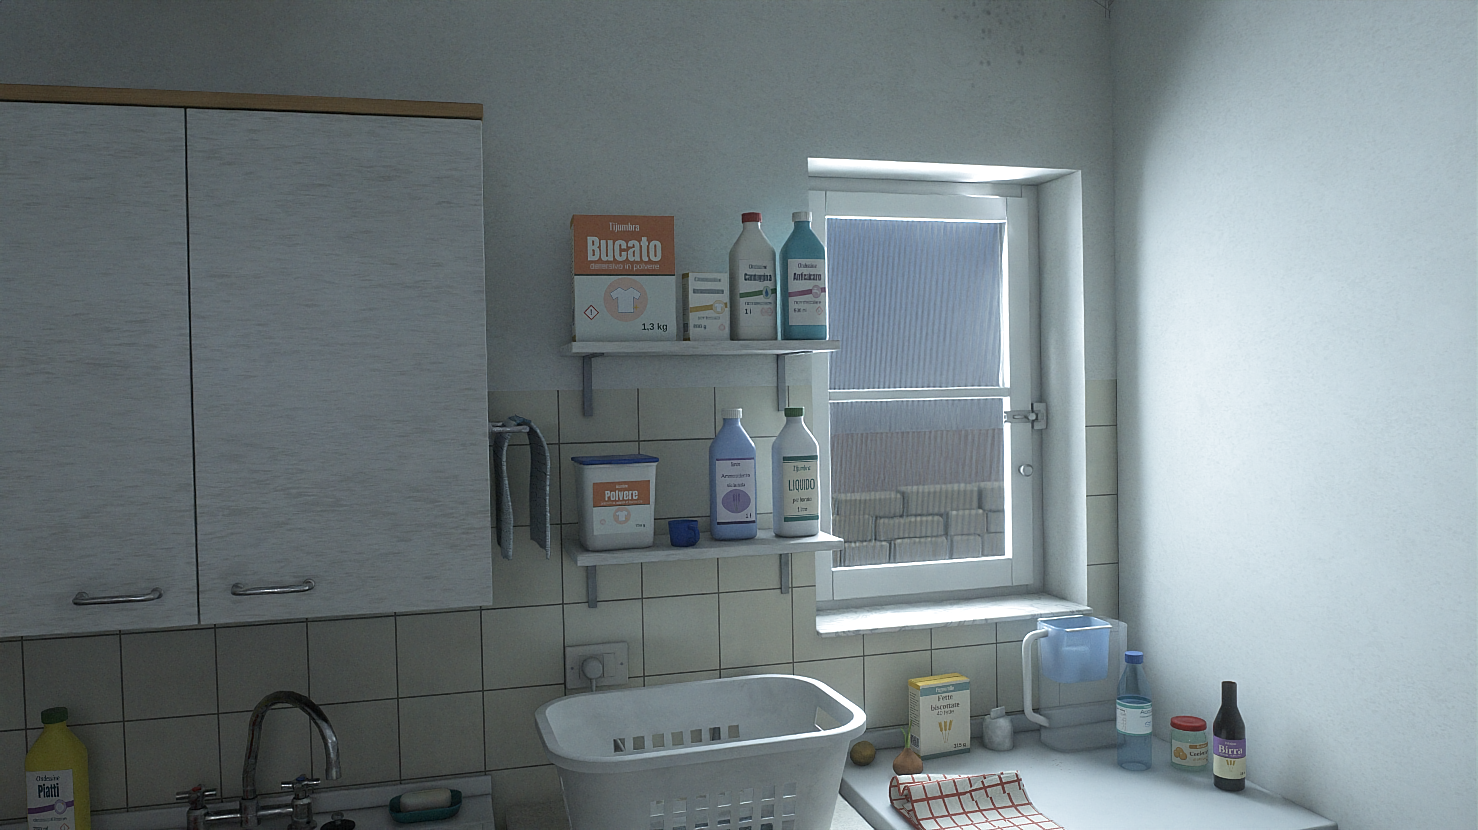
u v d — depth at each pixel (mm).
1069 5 2237
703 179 2028
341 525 1531
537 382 1949
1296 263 1783
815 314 1929
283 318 1506
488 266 1923
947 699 2074
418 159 1553
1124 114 2227
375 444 1542
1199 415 2027
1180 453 2083
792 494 1936
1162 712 2152
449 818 1816
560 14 1951
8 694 1722
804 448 1943
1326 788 1741
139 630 1775
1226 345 1951
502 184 1927
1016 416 2363
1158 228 2131
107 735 1763
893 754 2095
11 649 1723
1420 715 1565
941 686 2068
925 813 1757
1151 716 1974
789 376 2080
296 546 1515
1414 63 1548
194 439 1477
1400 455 1592
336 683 1861
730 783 1545
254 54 1812
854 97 2109
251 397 1496
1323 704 1745
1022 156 2211
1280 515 1831
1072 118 2242
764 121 2059
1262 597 1876
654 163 2002
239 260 1490
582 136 1965
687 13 2016
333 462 1527
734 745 1523
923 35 2147
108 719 1763
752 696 1870
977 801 1791
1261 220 1858
